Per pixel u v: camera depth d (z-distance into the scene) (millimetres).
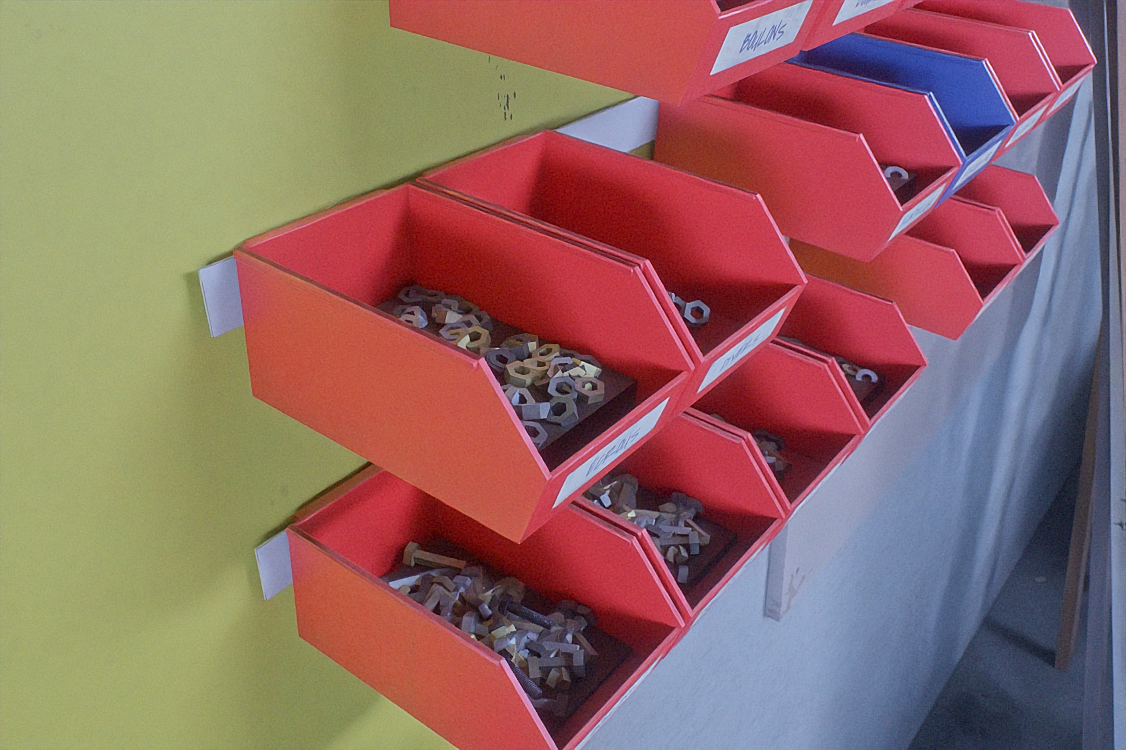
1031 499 2614
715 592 556
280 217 482
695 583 602
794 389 701
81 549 446
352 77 493
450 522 614
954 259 844
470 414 399
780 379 704
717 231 554
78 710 468
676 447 635
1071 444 2909
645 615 543
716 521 639
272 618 550
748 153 667
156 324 445
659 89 421
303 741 597
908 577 1783
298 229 472
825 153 636
